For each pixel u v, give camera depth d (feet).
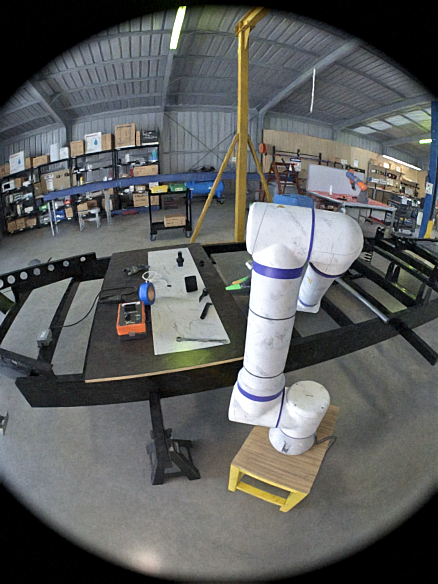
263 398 2.496
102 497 3.044
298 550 2.321
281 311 2.112
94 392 3.448
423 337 6.793
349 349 4.648
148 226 16.852
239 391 2.658
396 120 18.387
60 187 19.391
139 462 3.826
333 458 3.858
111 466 3.650
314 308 3.566
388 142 25.141
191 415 4.880
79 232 16.552
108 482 3.342
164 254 7.218
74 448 3.813
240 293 6.271
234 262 7.226
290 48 10.109
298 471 2.602
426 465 3.136
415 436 3.853
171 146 21.621
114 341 3.991
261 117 21.296
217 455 4.088
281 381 2.595
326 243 1.776
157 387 3.711
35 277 6.203
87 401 3.509
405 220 22.580
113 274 6.147
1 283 9.767
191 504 3.187
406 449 3.643
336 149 24.776
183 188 13.062
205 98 18.636
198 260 6.840
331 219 1.766
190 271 6.256
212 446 4.258
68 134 17.766
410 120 16.927
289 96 18.039
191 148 22.258
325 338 4.215
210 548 2.456
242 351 3.877
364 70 11.045
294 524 2.784
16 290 5.882
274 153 23.398
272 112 21.950
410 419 4.282
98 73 11.239
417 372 5.514
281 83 15.650
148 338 4.097
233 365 3.887
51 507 2.535
